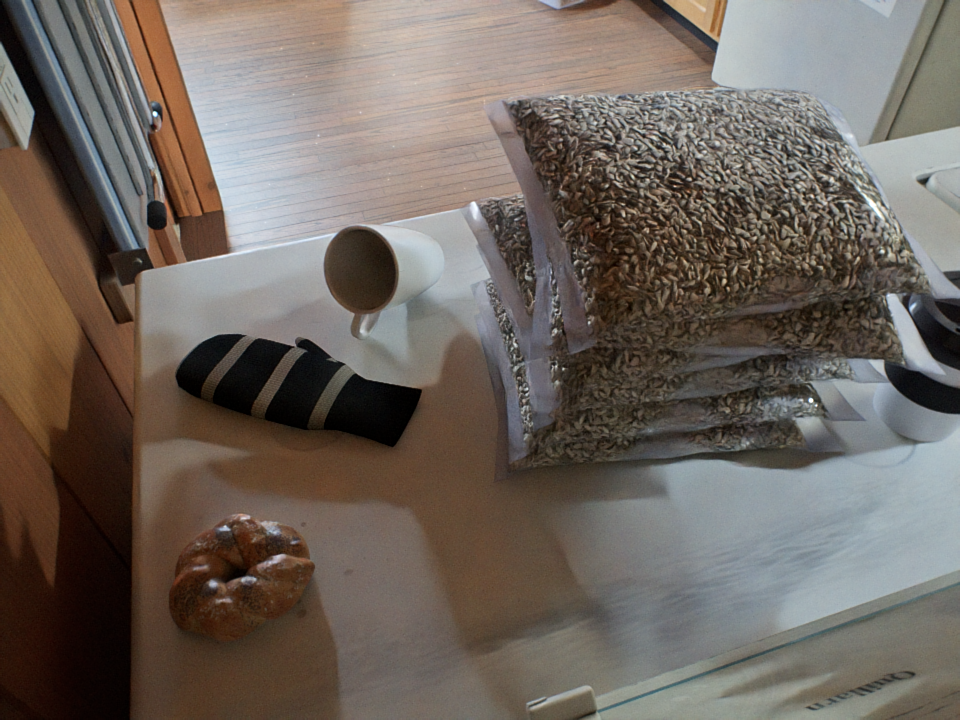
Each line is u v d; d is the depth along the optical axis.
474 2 3.586
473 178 2.511
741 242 0.416
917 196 0.818
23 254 0.634
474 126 2.754
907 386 0.553
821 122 0.486
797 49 2.298
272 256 0.760
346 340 0.673
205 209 2.384
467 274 0.735
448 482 0.564
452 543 0.528
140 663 0.472
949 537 0.526
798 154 0.461
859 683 0.336
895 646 0.370
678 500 0.550
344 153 2.635
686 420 0.539
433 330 0.680
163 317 0.698
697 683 0.398
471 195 2.440
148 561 0.521
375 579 0.509
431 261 0.665
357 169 2.560
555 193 0.429
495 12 3.497
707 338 0.449
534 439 0.519
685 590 0.501
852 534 0.528
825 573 0.508
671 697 0.387
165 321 0.694
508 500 0.552
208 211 2.392
